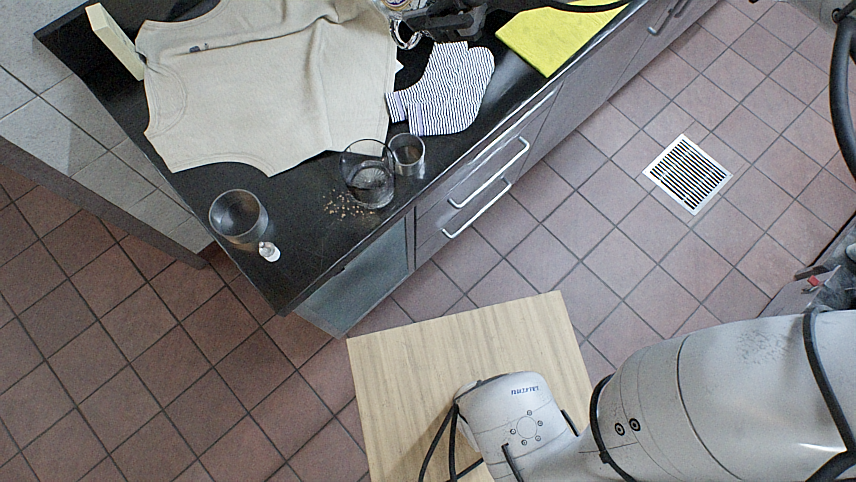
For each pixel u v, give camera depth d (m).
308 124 0.812
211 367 1.582
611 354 1.613
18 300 1.639
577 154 1.849
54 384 1.556
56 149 0.938
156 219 1.311
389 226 0.797
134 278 1.669
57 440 1.503
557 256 1.718
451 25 0.453
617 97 1.934
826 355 0.231
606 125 1.891
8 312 1.626
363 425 0.731
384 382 0.751
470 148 0.814
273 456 1.499
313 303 0.985
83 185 1.049
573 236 1.744
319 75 0.831
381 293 1.420
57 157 0.952
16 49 0.758
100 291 1.653
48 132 0.900
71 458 1.488
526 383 0.442
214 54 0.862
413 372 0.757
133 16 0.832
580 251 1.726
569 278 1.694
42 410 1.530
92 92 0.839
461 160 0.813
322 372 1.580
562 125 1.484
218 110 0.826
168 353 1.592
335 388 1.565
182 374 1.572
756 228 1.764
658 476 0.300
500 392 0.437
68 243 1.705
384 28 0.873
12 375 1.563
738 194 1.806
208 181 0.788
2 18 0.714
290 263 0.746
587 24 0.896
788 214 1.784
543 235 1.742
